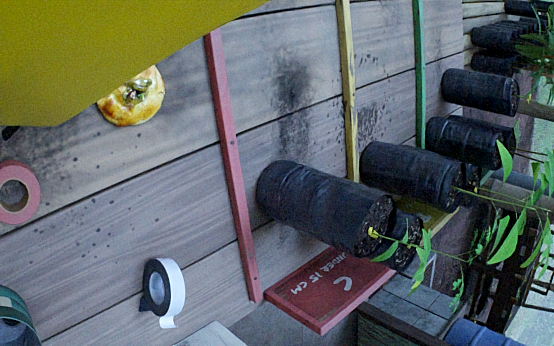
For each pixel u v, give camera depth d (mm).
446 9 860
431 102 894
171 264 470
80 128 401
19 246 376
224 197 559
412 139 869
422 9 756
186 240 533
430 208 821
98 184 430
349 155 711
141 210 476
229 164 533
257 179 591
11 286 375
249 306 648
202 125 507
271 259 654
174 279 455
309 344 2298
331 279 667
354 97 669
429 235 421
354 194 490
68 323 434
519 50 1516
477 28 1487
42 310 407
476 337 2153
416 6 751
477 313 4236
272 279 669
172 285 450
